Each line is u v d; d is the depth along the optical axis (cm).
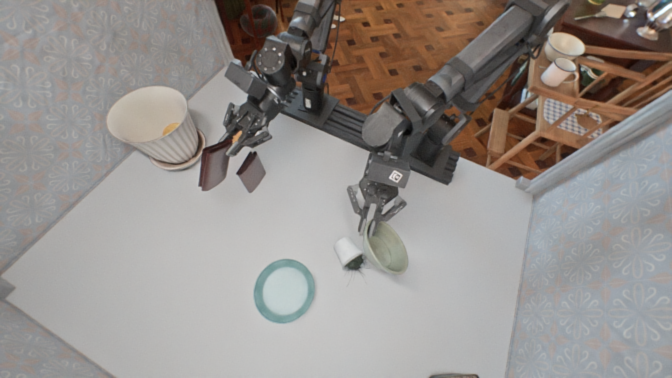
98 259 64.0
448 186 78.7
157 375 54.3
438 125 66.1
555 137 121.5
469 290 65.4
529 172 179.1
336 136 84.0
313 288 61.7
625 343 38.3
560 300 52.6
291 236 69.1
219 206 71.9
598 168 58.8
